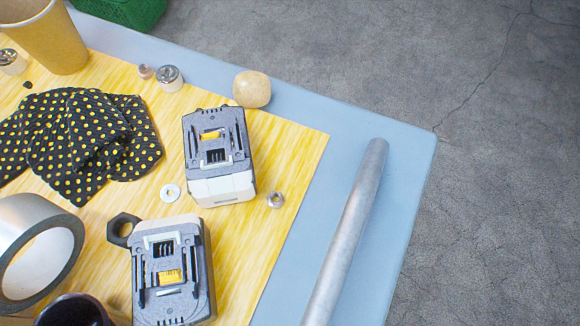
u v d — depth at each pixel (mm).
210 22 1763
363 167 439
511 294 1254
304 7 1793
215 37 1726
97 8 1654
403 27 1733
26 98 510
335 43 1700
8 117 509
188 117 457
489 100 1565
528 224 1349
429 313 1234
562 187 1404
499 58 1652
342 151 488
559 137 1490
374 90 1594
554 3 1779
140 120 488
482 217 1362
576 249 1311
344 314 408
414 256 1310
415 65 1644
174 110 515
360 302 413
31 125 495
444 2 1792
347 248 380
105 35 574
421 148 488
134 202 461
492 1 1790
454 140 1491
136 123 488
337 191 466
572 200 1383
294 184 468
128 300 415
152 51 560
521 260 1298
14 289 386
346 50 1683
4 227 343
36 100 513
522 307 1237
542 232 1337
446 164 1450
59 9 468
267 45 1702
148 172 478
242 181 417
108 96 520
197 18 1775
